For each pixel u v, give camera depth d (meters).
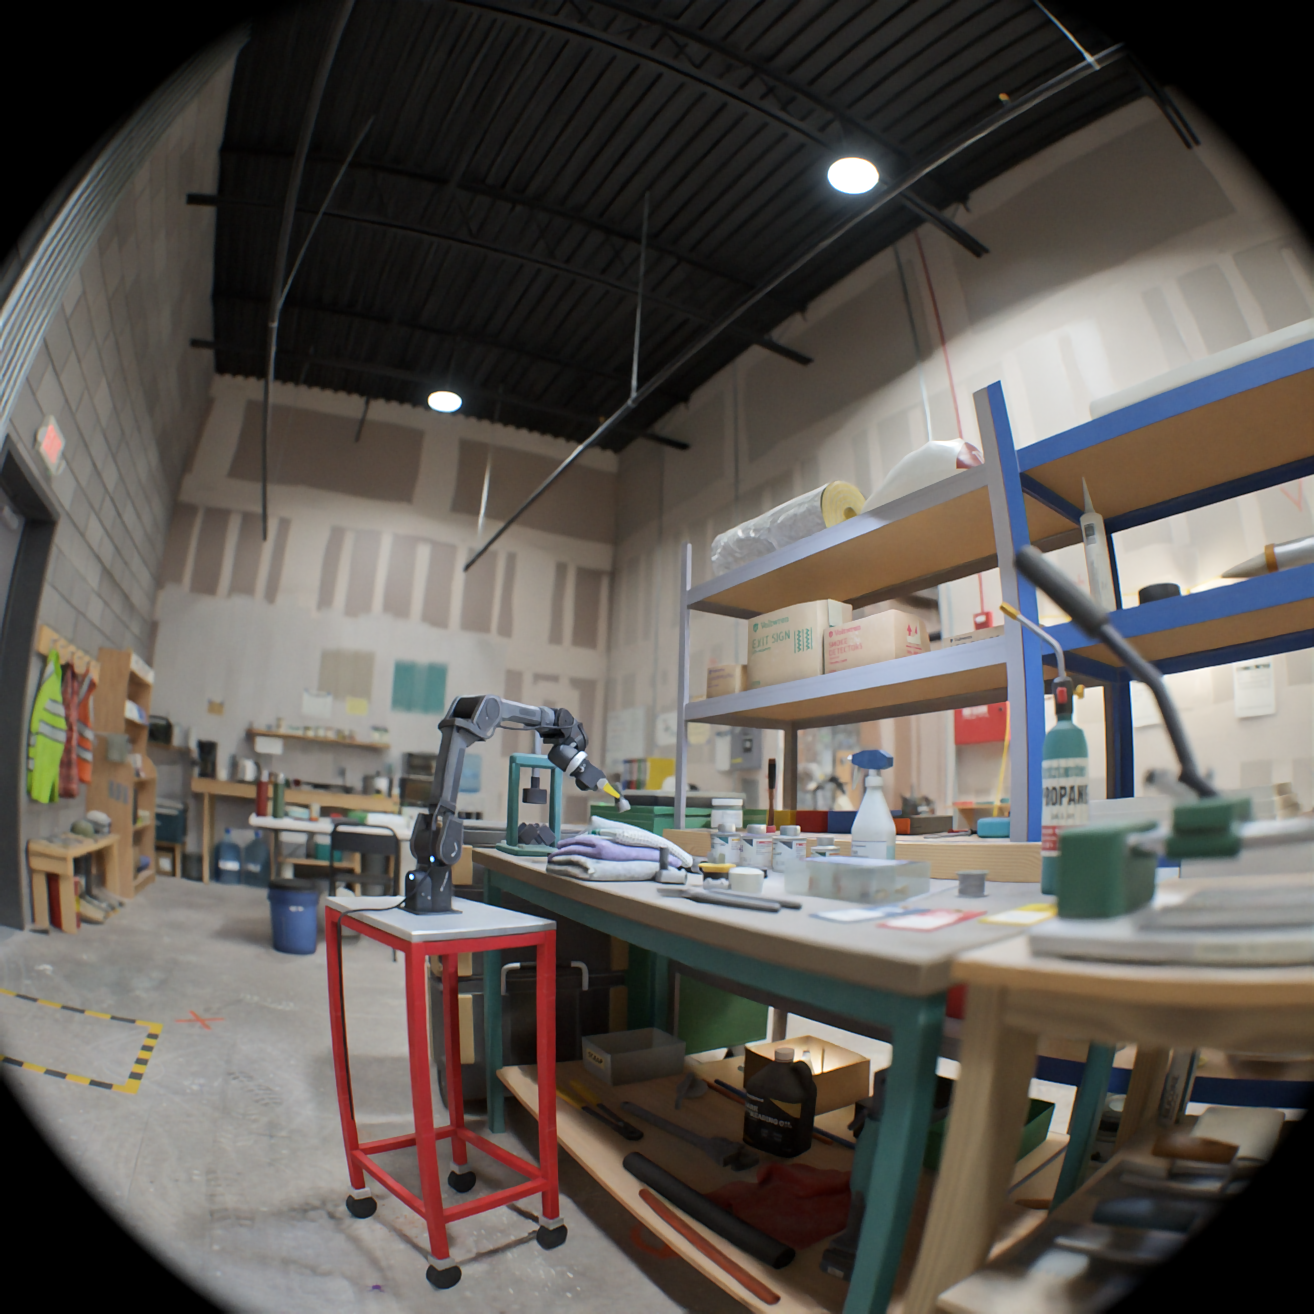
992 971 0.490
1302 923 0.284
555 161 3.770
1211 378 0.825
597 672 7.656
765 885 1.222
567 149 3.661
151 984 2.176
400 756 6.457
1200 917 0.384
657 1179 1.067
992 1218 0.475
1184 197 2.270
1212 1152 0.446
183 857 5.037
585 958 2.012
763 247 4.642
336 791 6.083
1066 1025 0.434
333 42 1.245
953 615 3.843
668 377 6.508
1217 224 2.127
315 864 5.859
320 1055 1.984
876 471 4.500
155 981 2.230
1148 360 2.690
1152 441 1.061
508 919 1.210
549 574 7.533
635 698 7.101
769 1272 0.775
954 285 3.898
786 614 1.893
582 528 7.814
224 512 5.809
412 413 6.954
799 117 3.301
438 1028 1.963
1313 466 0.926
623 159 3.738
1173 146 2.221
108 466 3.245
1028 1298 0.380
